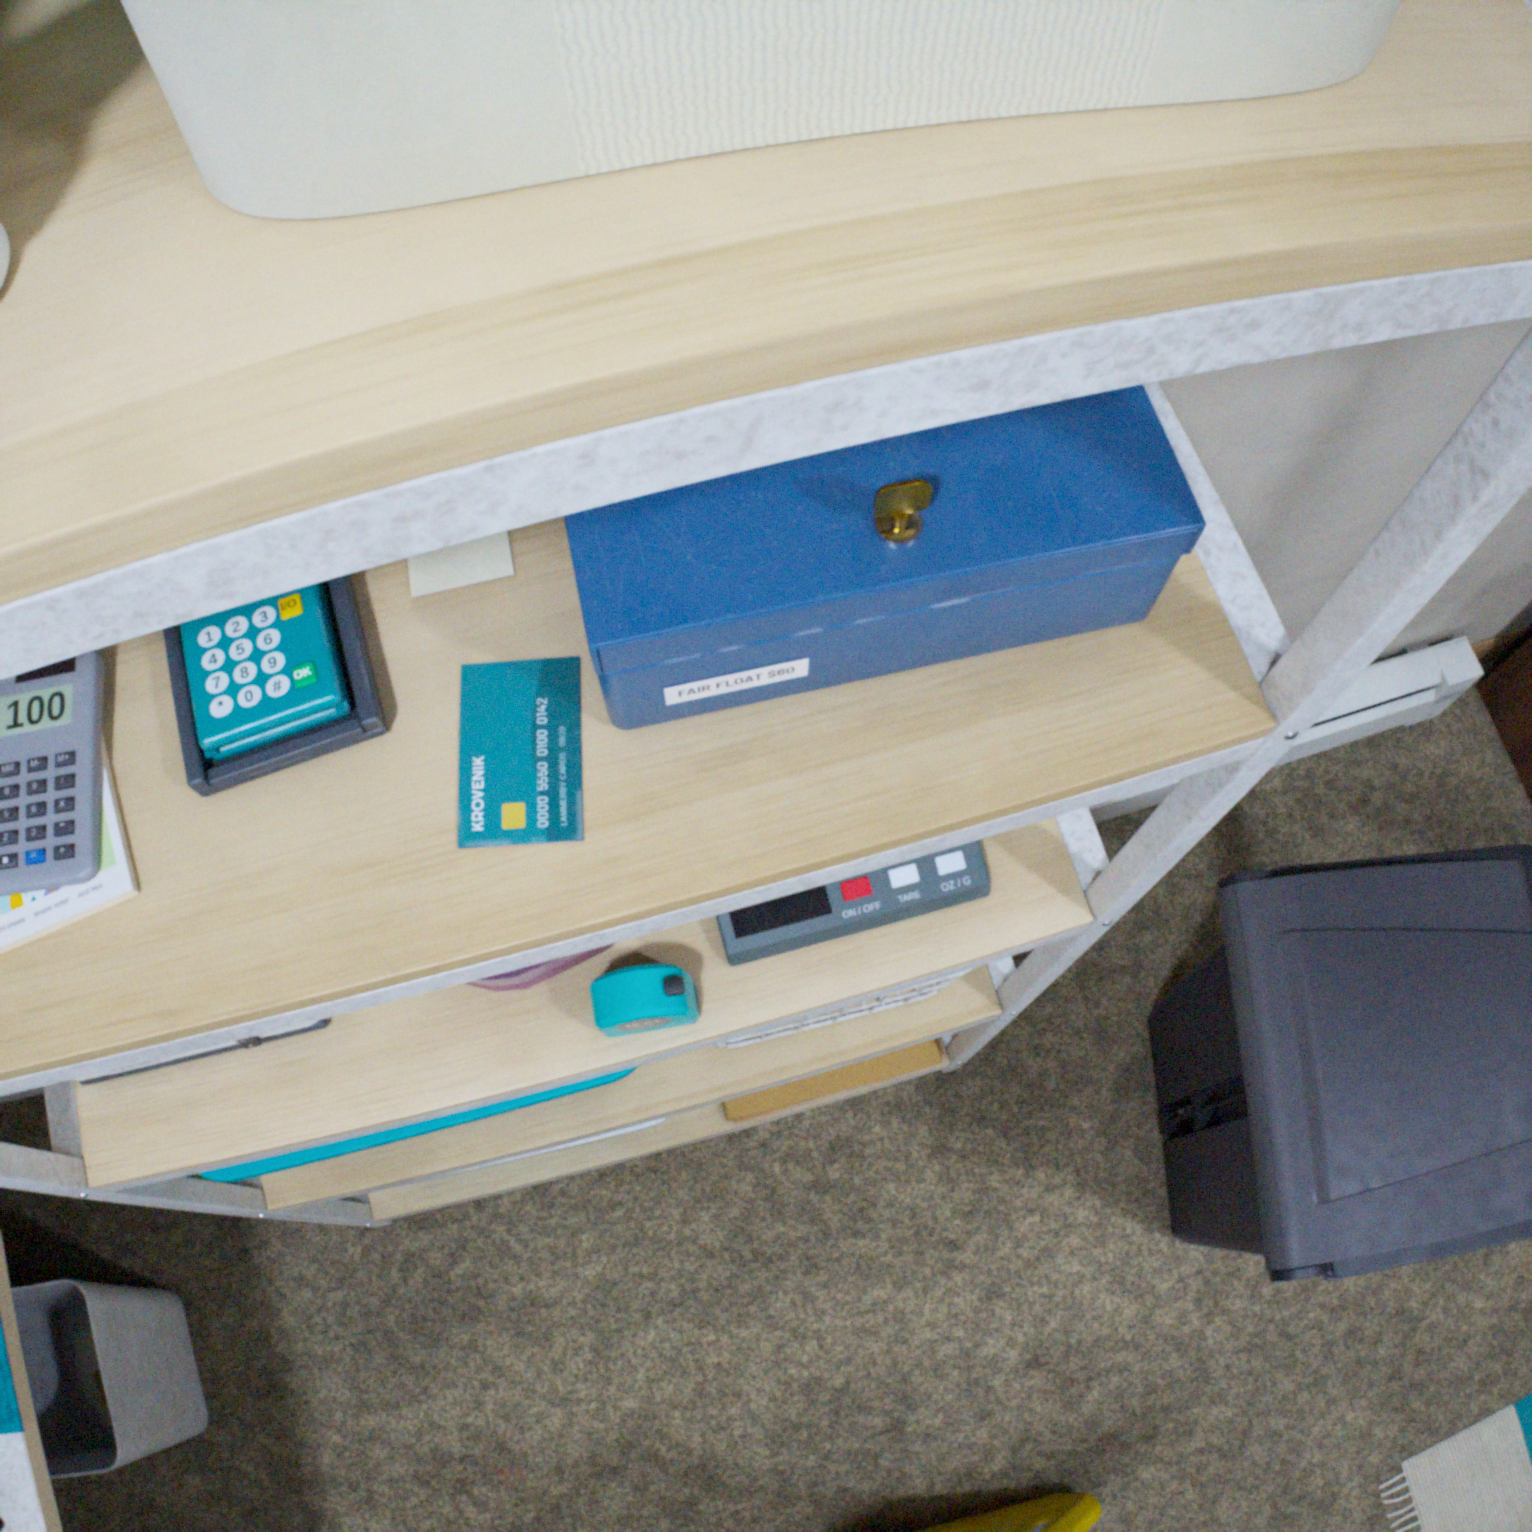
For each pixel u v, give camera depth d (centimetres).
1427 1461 139.8
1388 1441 141.7
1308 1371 146.1
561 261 22.1
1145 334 24.4
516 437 21.9
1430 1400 143.6
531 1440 143.0
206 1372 144.3
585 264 22.1
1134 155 23.6
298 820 52.5
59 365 21.4
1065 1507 131.9
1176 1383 146.1
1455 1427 141.9
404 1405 144.1
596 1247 153.1
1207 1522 138.5
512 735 54.0
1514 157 24.4
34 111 24.6
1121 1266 152.4
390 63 19.4
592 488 24.0
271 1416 142.5
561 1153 148.4
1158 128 24.0
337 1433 142.1
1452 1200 100.0
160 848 51.8
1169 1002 153.2
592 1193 155.9
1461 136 24.6
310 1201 112.2
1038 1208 155.5
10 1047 48.1
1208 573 57.9
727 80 21.6
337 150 21.0
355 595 56.8
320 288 22.0
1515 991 107.4
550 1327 148.9
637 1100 116.5
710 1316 149.9
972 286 22.0
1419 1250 100.8
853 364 22.8
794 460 49.4
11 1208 151.2
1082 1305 150.5
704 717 54.6
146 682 55.0
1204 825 68.6
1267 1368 146.5
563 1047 83.2
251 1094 81.2
